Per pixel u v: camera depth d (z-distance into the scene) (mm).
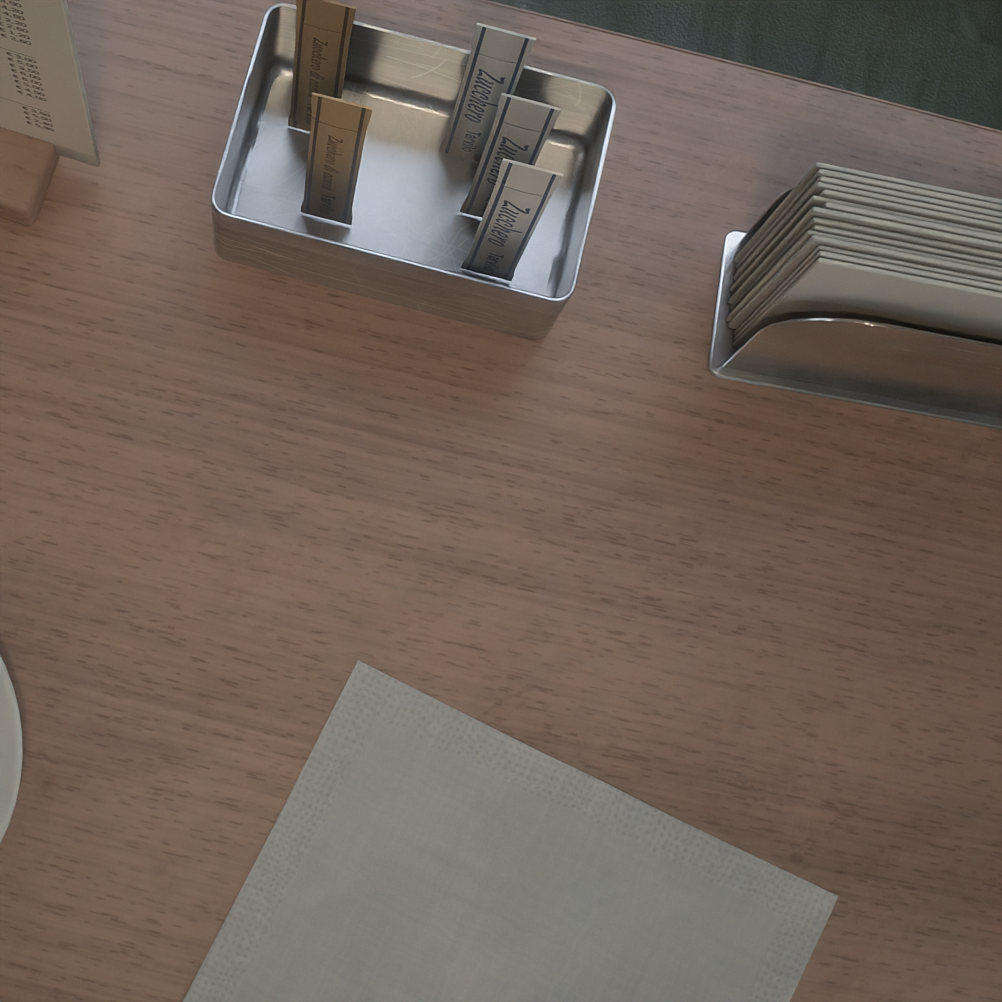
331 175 572
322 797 571
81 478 596
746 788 579
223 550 592
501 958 556
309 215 623
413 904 563
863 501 609
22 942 553
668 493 606
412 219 625
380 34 595
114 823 565
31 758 569
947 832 578
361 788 572
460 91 576
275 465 601
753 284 593
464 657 587
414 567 594
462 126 598
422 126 635
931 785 583
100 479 596
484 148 612
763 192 638
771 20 975
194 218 623
